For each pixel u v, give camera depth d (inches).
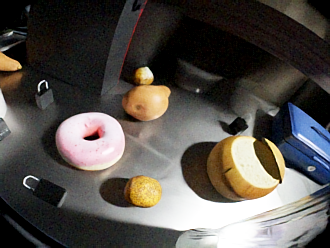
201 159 10.76
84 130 8.33
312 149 10.83
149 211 7.41
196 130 12.51
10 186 5.48
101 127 8.59
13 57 12.29
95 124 8.58
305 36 11.26
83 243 5.03
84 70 10.61
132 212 7.12
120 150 8.21
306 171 12.43
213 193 9.15
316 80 13.84
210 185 9.52
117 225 6.37
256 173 8.46
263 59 21.01
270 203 9.47
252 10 11.81
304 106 23.14
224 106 15.99
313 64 12.88
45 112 9.50
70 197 6.61
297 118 12.92
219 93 17.51
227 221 7.91
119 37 8.86
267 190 7.98
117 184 8.00
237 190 7.75
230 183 7.92
